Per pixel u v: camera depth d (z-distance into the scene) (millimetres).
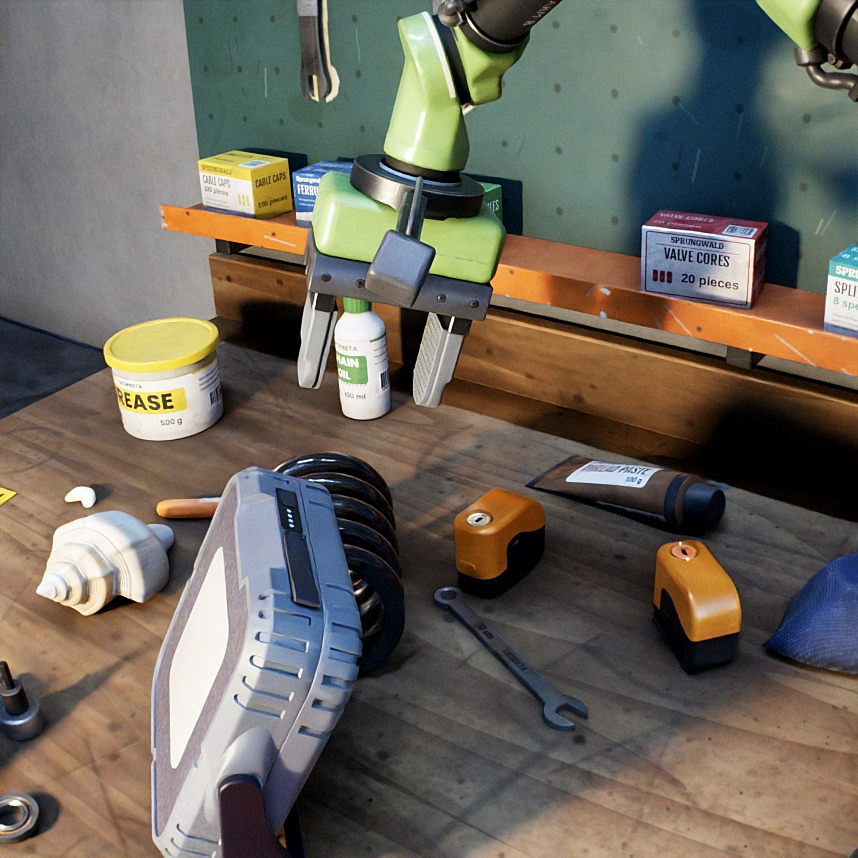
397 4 861
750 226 720
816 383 795
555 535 751
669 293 741
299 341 1087
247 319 1134
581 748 565
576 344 887
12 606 707
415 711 601
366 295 556
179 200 1174
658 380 850
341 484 660
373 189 533
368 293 556
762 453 816
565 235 857
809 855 480
